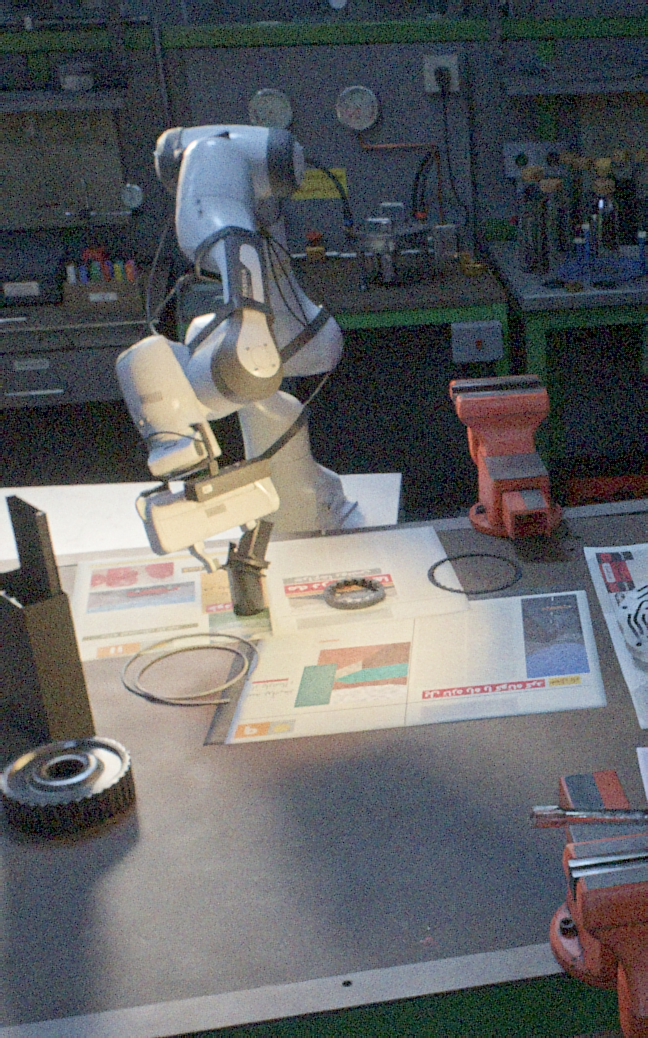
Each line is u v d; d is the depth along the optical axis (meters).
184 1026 1.281
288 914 1.421
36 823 1.535
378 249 3.516
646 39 3.859
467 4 6.077
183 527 1.936
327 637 1.946
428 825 1.555
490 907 1.430
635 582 2.096
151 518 1.911
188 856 1.507
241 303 1.946
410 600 2.046
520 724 1.743
